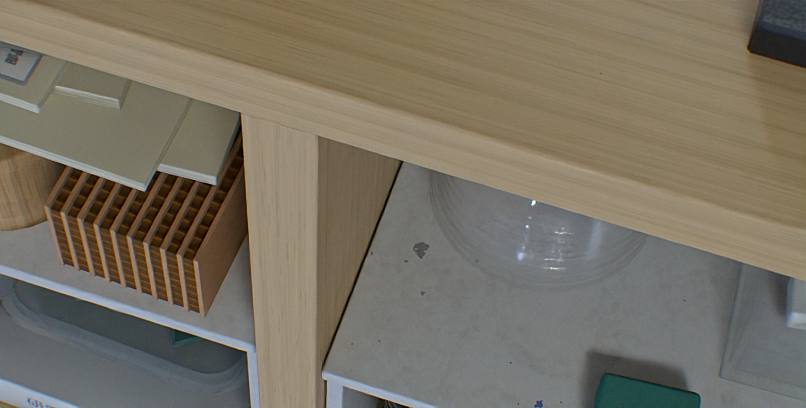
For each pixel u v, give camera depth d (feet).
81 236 1.140
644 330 1.198
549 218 1.149
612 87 0.859
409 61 0.861
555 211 1.248
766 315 1.209
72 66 1.135
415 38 0.869
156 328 1.477
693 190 0.828
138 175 1.105
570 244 1.233
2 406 1.497
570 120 0.846
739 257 0.855
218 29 0.866
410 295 1.203
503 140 0.838
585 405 1.164
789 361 1.147
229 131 1.140
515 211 1.246
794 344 1.198
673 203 0.832
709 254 1.234
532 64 0.864
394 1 0.882
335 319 1.173
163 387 1.454
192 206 1.133
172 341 1.478
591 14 0.884
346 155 1.004
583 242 1.234
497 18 0.879
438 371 1.172
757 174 0.835
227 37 0.863
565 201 0.863
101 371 1.459
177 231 1.122
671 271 1.225
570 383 1.172
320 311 1.090
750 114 0.854
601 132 0.843
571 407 1.163
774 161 0.839
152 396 1.449
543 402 1.164
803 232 0.819
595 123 0.846
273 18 0.871
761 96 0.861
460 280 1.212
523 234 1.235
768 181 0.833
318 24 0.871
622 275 1.221
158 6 0.872
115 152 1.114
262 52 0.859
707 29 0.882
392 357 1.176
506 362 1.179
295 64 0.856
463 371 1.173
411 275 1.212
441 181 1.257
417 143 0.861
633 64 0.867
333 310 1.149
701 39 0.878
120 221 1.120
